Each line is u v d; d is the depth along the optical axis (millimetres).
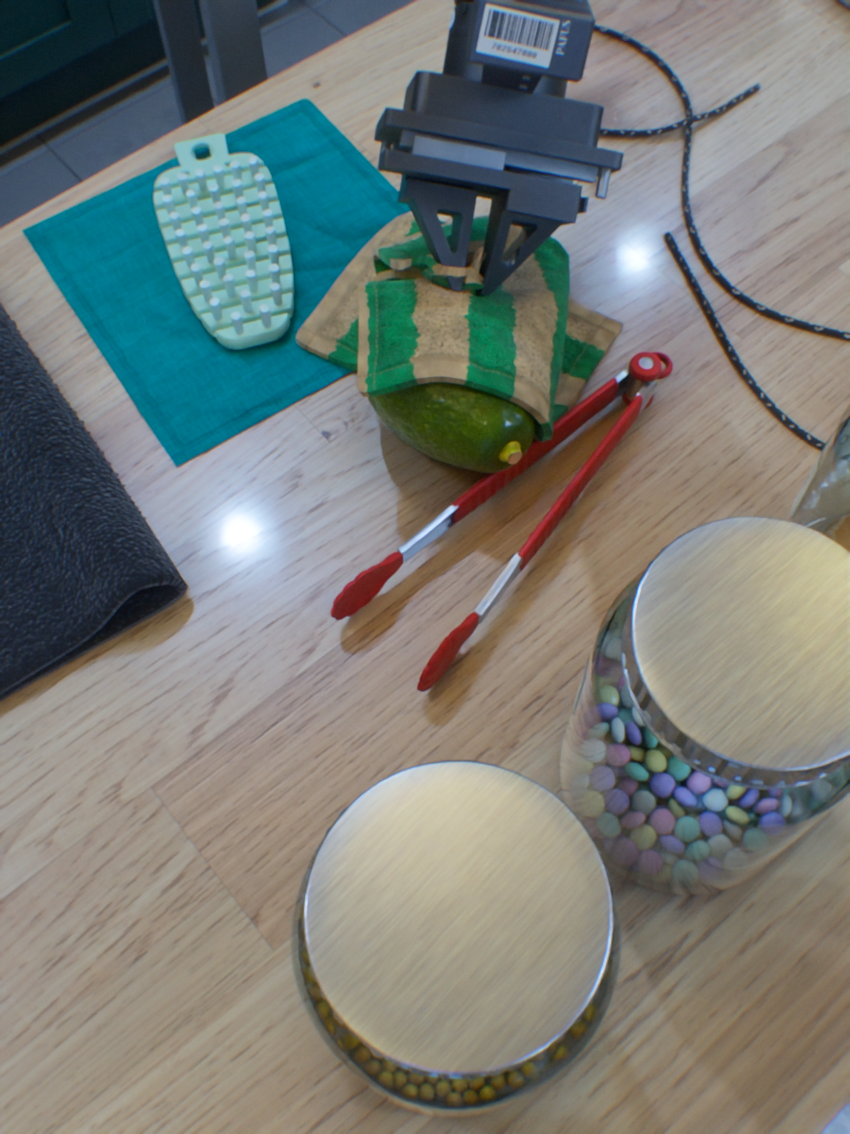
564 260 596
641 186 650
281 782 488
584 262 623
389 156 471
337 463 562
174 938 457
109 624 516
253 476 559
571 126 479
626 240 630
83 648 510
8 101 1928
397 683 509
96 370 589
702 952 455
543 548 540
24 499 536
